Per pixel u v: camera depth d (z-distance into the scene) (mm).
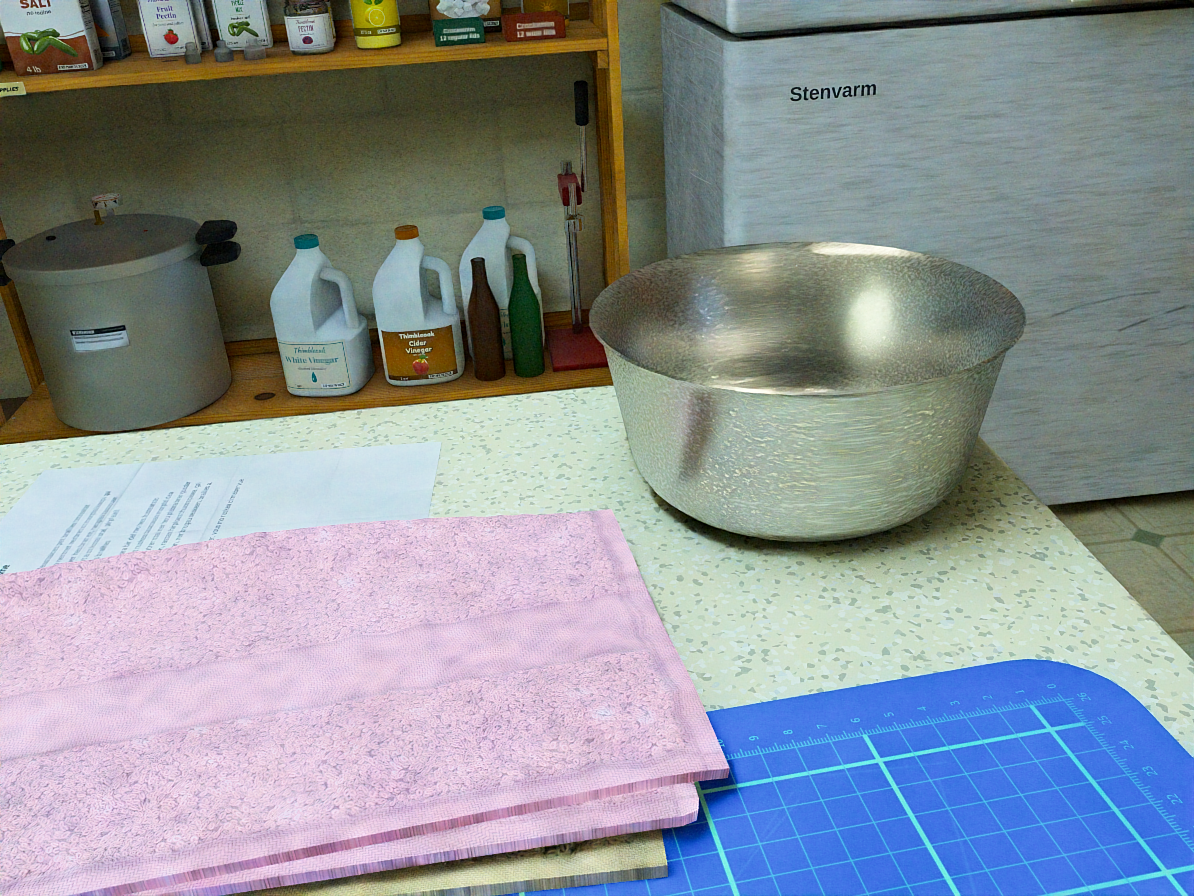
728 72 1393
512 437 487
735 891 257
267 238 2141
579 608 343
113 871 254
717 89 1449
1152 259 1561
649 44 2053
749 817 277
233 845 259
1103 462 1711
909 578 373
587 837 262
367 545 374
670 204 1943
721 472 371
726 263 472
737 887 258
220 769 281
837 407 343
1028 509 408
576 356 2095
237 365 2186
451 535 381
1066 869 257
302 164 2085
